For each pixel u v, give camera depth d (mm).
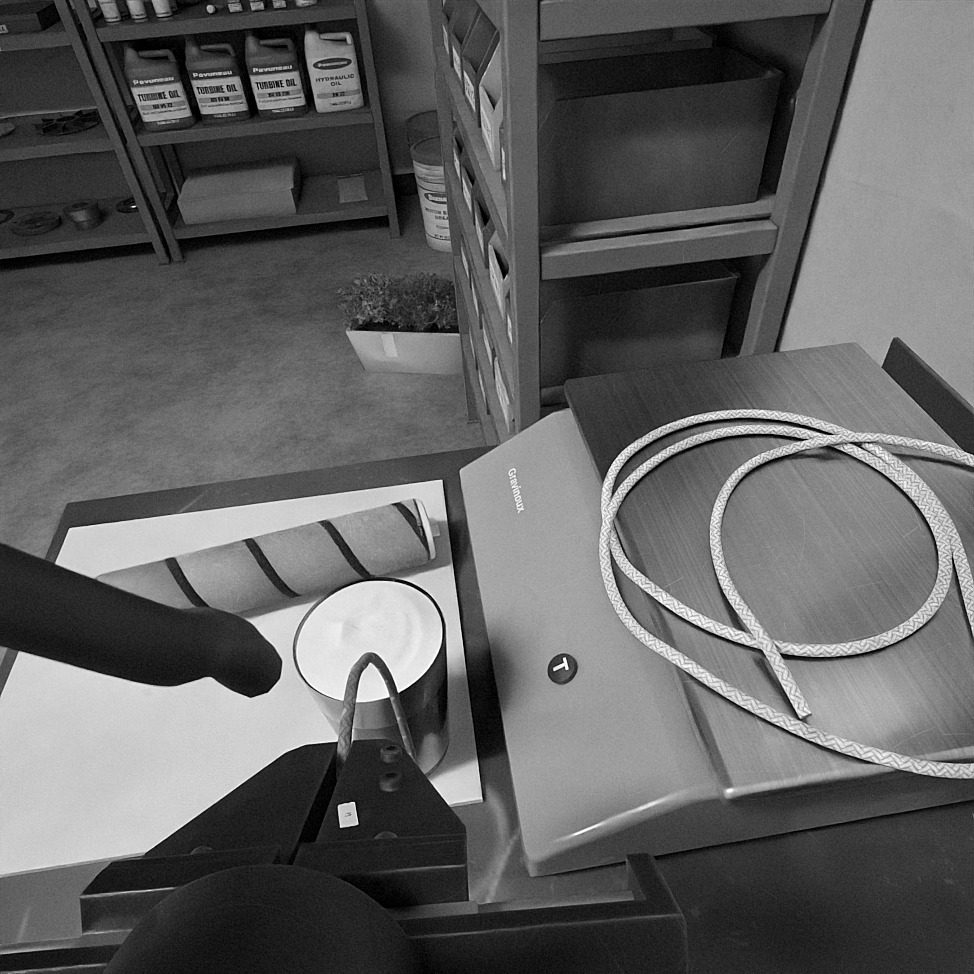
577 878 375
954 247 568
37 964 122
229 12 2478
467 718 440
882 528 400
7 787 424
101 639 52
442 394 2199
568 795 352
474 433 2051
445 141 1543
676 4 596
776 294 805
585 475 475
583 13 591
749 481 434
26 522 1885
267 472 1977
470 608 506
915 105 588
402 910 133
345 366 2343
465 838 145
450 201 1634
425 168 2698
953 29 538
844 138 686
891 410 475
